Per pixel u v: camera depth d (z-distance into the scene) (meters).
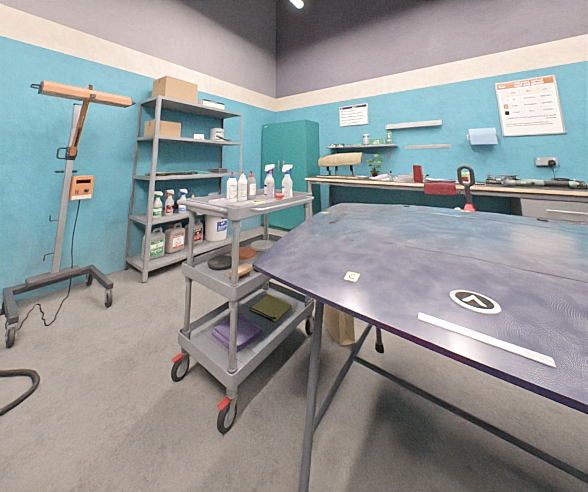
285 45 4.742
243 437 0.936
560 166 2.322
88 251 2.194
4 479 0.810
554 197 1.860
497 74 2.696
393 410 1.040
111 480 0.808
